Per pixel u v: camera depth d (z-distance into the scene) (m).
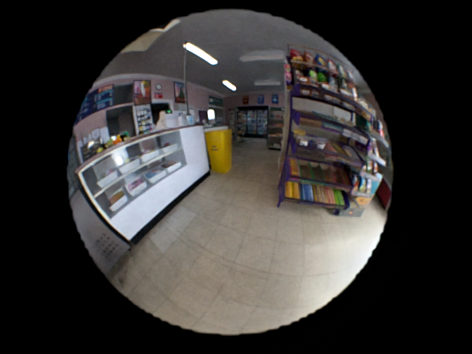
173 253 0.577
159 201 0.884
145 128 1.936
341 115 0.782
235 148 3.481
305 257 0.457
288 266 0.442
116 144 0.395
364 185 0.427
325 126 0.474
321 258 0.378
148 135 0.656
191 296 0.269
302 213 0.879
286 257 0.516
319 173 0.809
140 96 1.429
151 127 2.101
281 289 0.287
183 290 0.301
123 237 0.443
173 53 0.866
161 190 0.905
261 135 5.255
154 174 0.897
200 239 0.739
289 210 0.958
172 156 1.328
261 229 0.808
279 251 0.580
